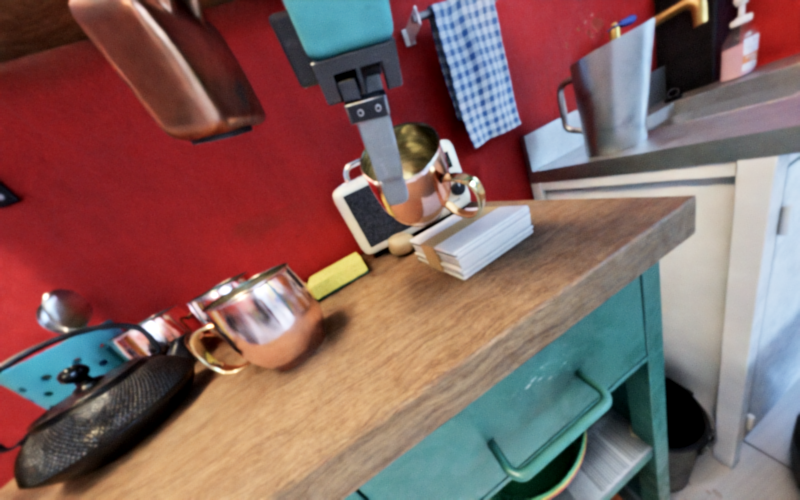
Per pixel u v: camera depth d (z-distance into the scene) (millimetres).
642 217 200
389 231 425
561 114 548
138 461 198
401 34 462
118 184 375
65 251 371
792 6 553
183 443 194
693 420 513
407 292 264
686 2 453
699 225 388
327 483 132
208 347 400
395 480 185
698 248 405
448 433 194
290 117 431
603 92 425
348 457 133
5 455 401
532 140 597
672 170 375
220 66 139
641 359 282
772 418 589
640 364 281
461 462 207
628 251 179
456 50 441
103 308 402
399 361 171
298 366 224
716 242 381
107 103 351
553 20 565
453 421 193
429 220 250
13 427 397
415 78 489
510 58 550
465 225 279
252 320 190
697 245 404
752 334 390
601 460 373
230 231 439
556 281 175
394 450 144
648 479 415
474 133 487
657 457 367
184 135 133
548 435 246
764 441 564
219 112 131
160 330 329
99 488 188
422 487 198
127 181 377
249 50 392
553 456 187
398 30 459
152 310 426
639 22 654
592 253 186
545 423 238
